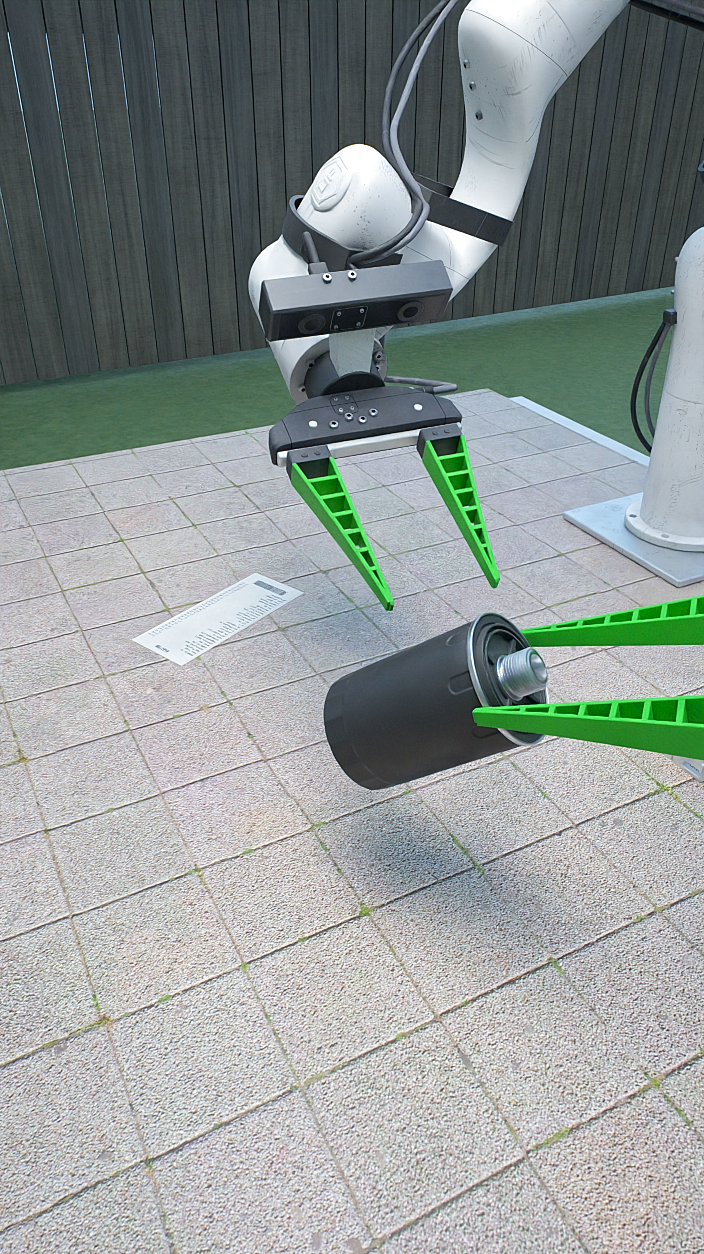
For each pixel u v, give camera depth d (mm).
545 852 623
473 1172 447
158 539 1021
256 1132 463
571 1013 519
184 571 958
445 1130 464
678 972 543
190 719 746
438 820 648
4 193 3835
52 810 657
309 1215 431
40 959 550
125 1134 462
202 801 664
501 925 571
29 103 3734
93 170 3956
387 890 594
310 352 643
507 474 1179
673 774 690
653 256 5717
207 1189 441
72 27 3689
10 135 3752
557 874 606
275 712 754
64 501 1106
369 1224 428
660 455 968
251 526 1049
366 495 1123
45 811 656
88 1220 430
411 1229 426
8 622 872
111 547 1004
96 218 4049
